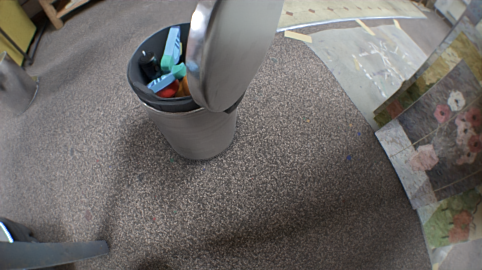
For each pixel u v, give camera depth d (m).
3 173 0.486
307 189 0.499
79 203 0.471
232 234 0.455
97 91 0.637
